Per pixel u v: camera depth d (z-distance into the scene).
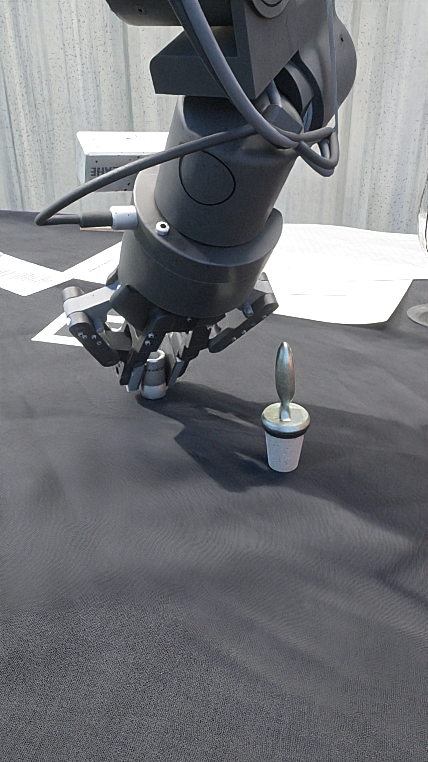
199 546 0.325
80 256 0.716
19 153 1.006
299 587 0.301
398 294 0.606
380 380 0.469
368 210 0.922
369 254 0.710
